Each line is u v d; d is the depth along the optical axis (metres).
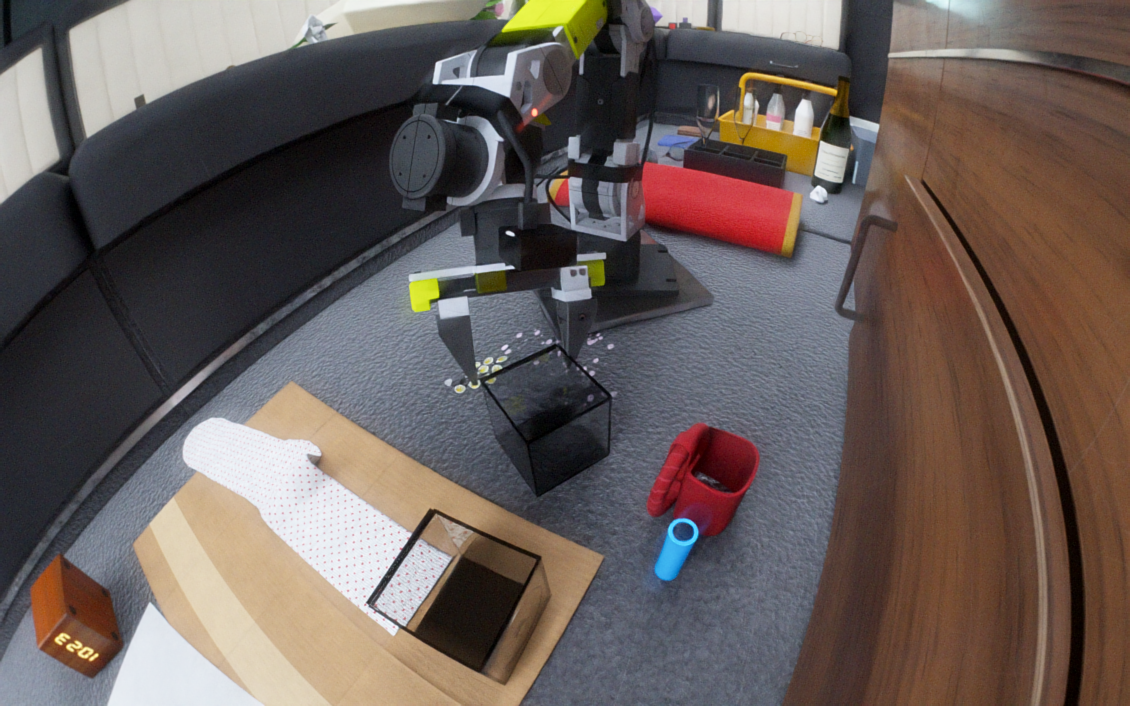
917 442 0.174
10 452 0.154
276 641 0.227
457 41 0.559
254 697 0.186
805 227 0.727
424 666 0.229
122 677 0.148
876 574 0.160
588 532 0.315
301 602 0.256
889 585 0.141
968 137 0.182
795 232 0.598
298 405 0.423
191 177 0.311
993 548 0.079
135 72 0.395
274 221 0.455
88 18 0.229
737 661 0.226
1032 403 0.092
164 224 0.320
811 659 0.180
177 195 0.303
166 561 0.257
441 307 0.313
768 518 0.309
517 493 0.345
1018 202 0.121
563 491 0.345
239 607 0.242
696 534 0.238
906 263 0.268
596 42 0.387
